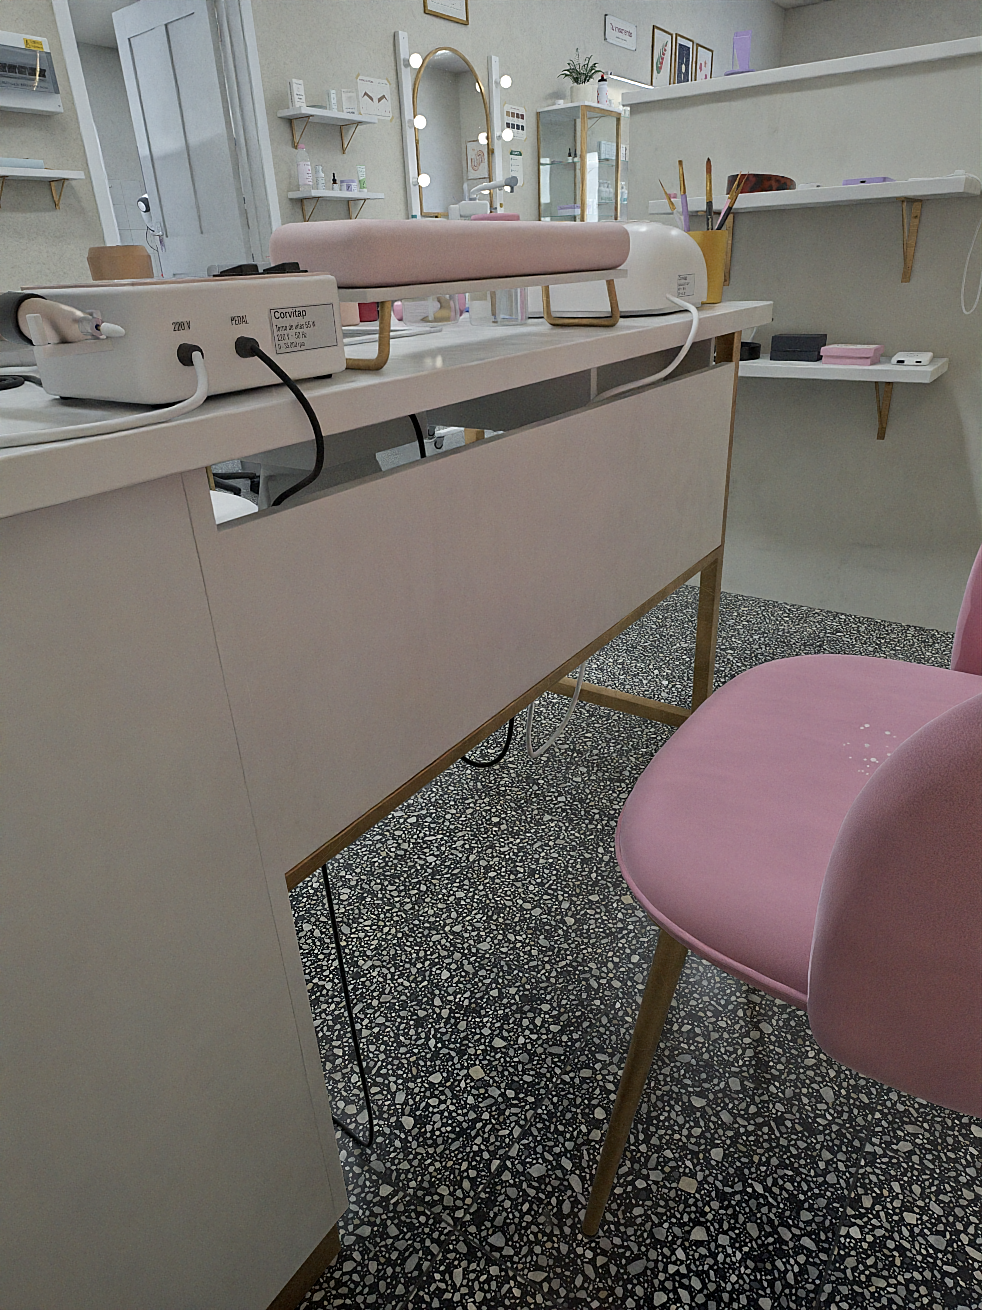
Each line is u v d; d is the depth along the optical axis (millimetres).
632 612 984
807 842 571
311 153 4174
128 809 464
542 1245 768
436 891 1205
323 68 4123
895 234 1693
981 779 341
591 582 881
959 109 1561
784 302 1859
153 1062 520
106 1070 491
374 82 4402
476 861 1261
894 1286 726
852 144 1676
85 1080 480
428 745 697
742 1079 913
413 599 637
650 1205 796
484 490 683
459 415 953
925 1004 409
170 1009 522
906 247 1638
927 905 381
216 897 533
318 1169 695
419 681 667
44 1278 487
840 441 1904
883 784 381
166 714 471
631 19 6286
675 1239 768
